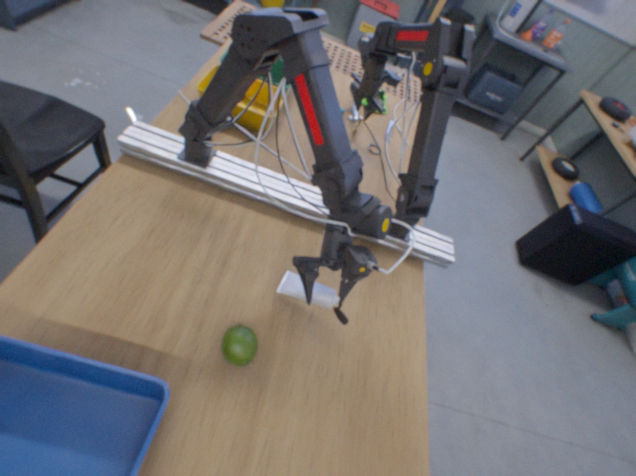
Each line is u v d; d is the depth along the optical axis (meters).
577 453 1.660
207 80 0.947
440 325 1.849
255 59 0.504
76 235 0.630
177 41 2.642
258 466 0.513
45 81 1.969
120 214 0.683
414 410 0.640
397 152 1.139
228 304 0.645
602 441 1.746
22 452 0.438
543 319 2.131
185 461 0.489
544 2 2.912
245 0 2.999
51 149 1.200
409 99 1.714
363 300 0.748
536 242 2.271
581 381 1.935
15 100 1.278
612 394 1.952
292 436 0.550
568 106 3.533
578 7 2.897
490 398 1.684
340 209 0.565
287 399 0.580
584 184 2.679
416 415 0.636
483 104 3.280
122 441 0.476
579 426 1.754
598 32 3.005
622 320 2.222
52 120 1.280
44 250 0.596
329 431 0.572
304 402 0.586
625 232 2.098
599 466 1.657
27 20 2.229
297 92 0.496
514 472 1.506
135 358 0.544
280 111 1.063
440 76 0.658
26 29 2.175
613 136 2.352
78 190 1.409
